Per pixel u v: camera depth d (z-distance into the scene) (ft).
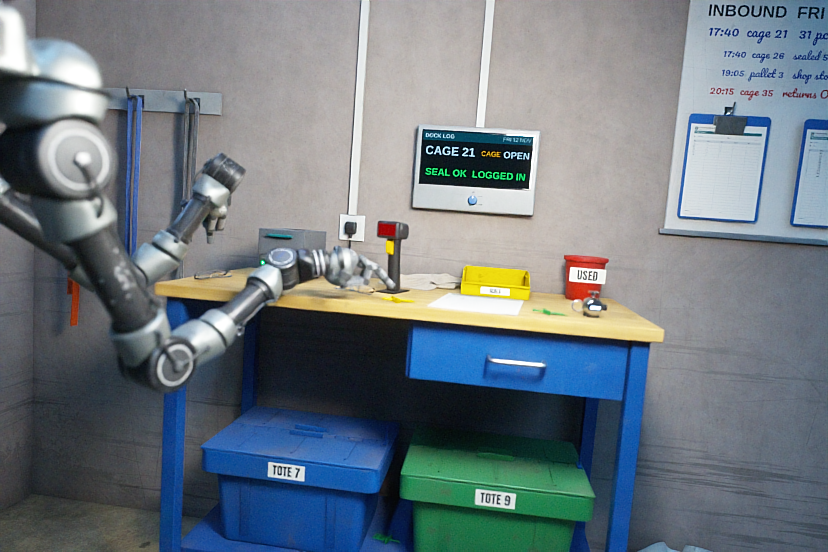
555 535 4.816
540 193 5.903
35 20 6.452
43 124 2.530
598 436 6.046
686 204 5.632
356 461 4.996
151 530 6.407
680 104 5.611
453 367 4.432
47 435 6.901
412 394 6.268
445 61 5.909
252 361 6.252
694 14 5.523
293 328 6.378
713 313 5.787
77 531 6.283
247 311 3.812
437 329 4.421
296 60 6.109
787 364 5.738
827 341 5.671
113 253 2.931
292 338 6.390
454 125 5.955
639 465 6.017
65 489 6.934
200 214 4.321
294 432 5.483
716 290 5.763
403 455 6.343
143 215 6.490
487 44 5.790
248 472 5.033
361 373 6.322
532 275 5.987
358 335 6.288
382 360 6.278
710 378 5.846
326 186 6.187
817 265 5.621
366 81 6.032
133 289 3.052
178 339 3.272
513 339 4.352
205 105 6.228
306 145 6.176
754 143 5.492
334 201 6.190
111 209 2.844
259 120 6.219
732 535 5.956
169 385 3.252
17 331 6.573
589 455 5.866
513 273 5.840
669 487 5.997
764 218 5.603
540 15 5.749
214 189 4.319
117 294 2.990
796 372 5.734
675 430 5.937
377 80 6.016
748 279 5.715
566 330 4.198
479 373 4.409
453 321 4.300
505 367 4.379
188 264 6.472
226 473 5.061
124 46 6.343
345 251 4.249
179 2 6.218
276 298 3.973
